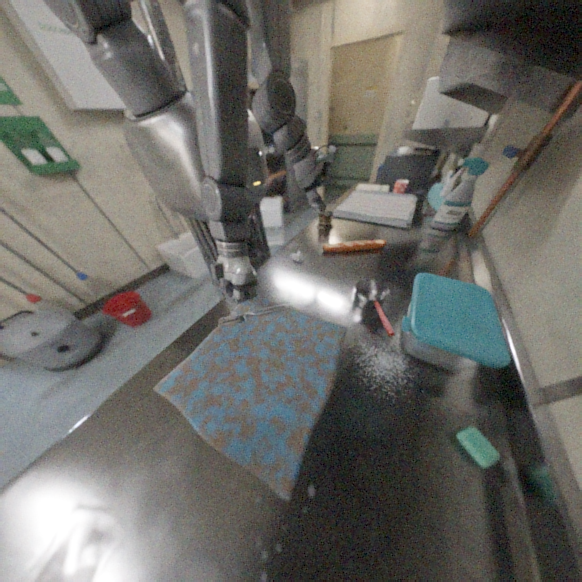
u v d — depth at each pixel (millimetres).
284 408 304
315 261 619
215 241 703
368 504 225
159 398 324
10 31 1010
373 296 483
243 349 387
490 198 634
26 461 951
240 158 280
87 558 205
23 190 1200
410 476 241
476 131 956
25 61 1071
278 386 329
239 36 215
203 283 1974
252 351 382
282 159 2817
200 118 251
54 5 309
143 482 248
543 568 178
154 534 215
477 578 186
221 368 359
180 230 2168
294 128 360
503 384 294
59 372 1302
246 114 260
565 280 283
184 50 1673
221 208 289
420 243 675
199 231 708
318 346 384
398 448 261
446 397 306
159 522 222
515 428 251
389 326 355
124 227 1709
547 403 247
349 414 294
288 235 2725
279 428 284
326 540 207
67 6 301
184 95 441
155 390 333
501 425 268
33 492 245
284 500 230
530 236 388
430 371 338
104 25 333
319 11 2136
